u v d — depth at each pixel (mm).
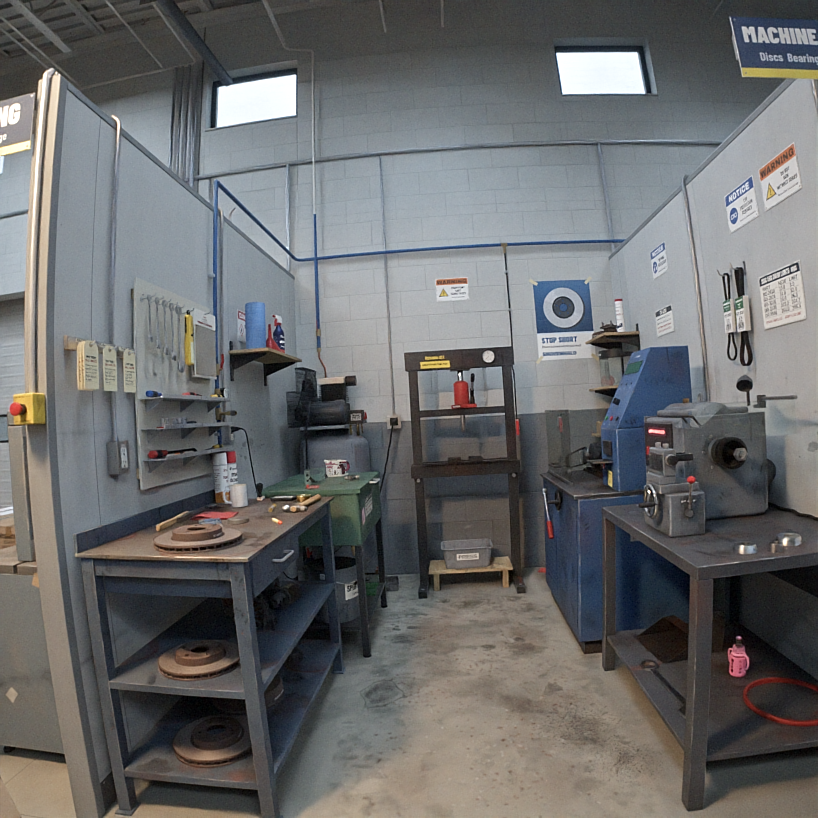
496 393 4139
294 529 1915
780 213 1819
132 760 1498
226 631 1886
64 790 1524
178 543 1497
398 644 2806
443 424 4163
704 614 1352
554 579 3124
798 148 1654
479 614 3184
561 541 2886
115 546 1555
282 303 3924
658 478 1746
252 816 1455
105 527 1608
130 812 1435
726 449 1791
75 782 1400
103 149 1706
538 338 4122
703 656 1349
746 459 1849
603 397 4079
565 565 2785
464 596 3543
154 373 2019
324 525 2501
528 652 2584
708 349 2550
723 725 1481
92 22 4230
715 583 2531
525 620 3021
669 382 2458
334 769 1703
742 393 2239
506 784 1572
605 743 1736
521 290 4140
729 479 1852
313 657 2324
